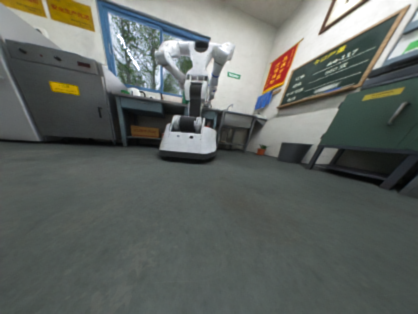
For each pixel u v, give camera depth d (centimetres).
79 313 11.1
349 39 91.2
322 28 109.0
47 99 92.4
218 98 181.7
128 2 118.2
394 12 72.5
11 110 89.5
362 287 15.1
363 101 64.3
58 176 40.5
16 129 94.8
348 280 15.8
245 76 178.2
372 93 61.5
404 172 52.2
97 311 11.3
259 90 192.6
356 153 86.5
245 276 15.2
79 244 17.6
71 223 21.3
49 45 106.5
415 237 25.1
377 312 12.9
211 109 135.9
